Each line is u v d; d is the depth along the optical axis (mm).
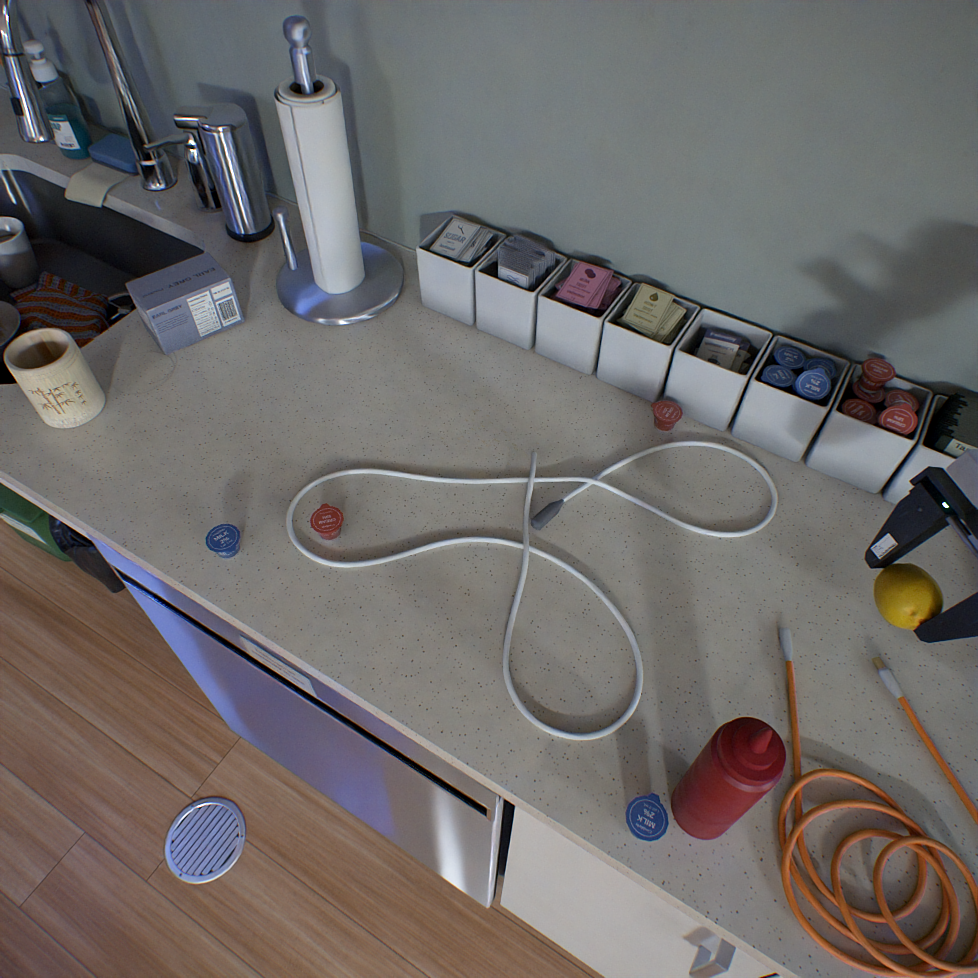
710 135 834
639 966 1051
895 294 846
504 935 1387
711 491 924
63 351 965
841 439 890
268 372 1039
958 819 698
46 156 1363
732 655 794
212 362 1050
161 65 1226
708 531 880
